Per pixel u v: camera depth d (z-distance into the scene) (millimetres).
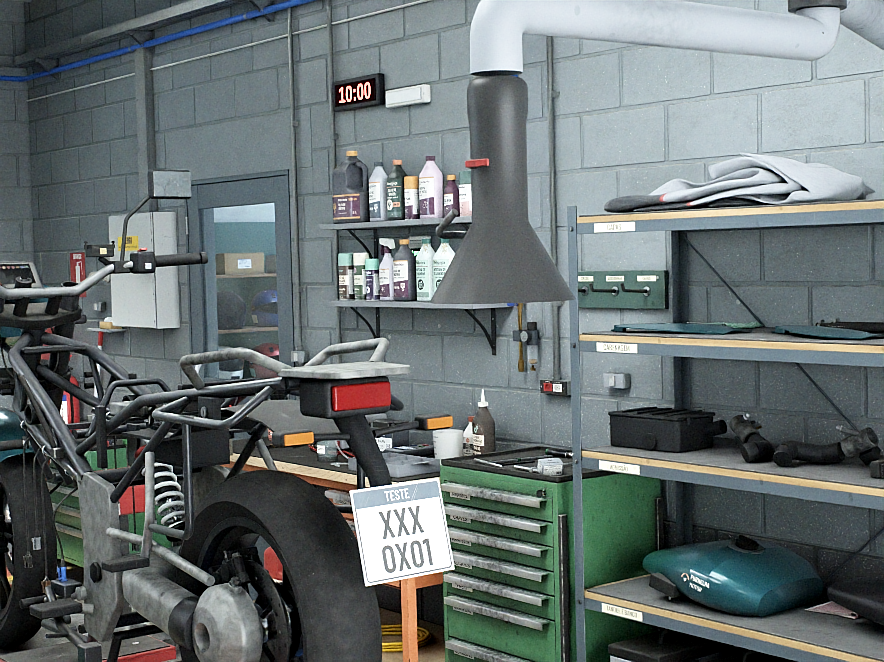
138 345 7987
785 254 4487
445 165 5783
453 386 5820
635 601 4375
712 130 4690
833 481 3783
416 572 2644
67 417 8453
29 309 3926
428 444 5967
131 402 3182
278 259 6800
